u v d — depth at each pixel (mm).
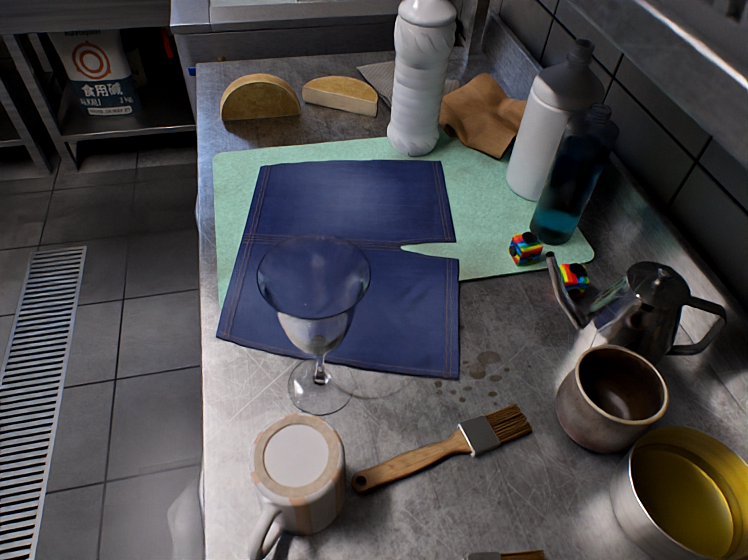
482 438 546
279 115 923
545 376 610
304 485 434
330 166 831
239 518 495
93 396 1487
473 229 757
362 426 560
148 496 1319
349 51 1210
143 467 1365
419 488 521
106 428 1429
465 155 871
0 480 1406
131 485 1335
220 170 817
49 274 1765
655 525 450
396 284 680
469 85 982
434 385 596
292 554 478
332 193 790
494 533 497
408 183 812
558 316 668
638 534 479
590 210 802
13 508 1288
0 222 1909
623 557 488
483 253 727
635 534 484
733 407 595
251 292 661
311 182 804
